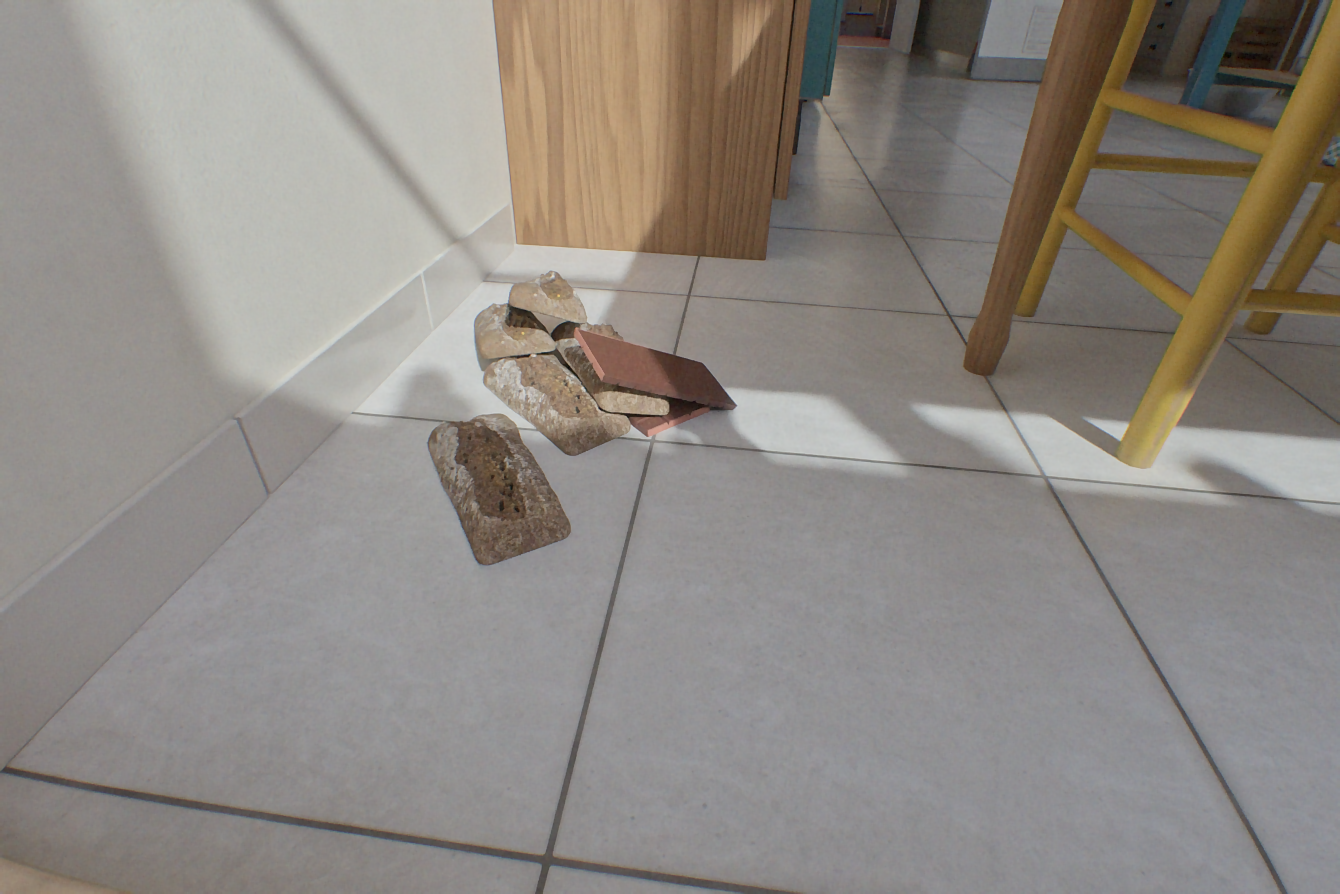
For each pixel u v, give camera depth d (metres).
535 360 0.623
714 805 0.323
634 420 0.605
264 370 0.501
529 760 0.339
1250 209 0.458
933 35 5.703
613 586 0.443
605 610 0.425
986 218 1.264
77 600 0.358
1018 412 0.652
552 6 0.851
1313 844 0.312
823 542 0.486
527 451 0.540
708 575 0.454
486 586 0.439
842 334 0.793
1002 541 0.492
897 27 6.532
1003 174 1.621
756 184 0.946
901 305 0.876
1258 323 0.835
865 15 9.776
